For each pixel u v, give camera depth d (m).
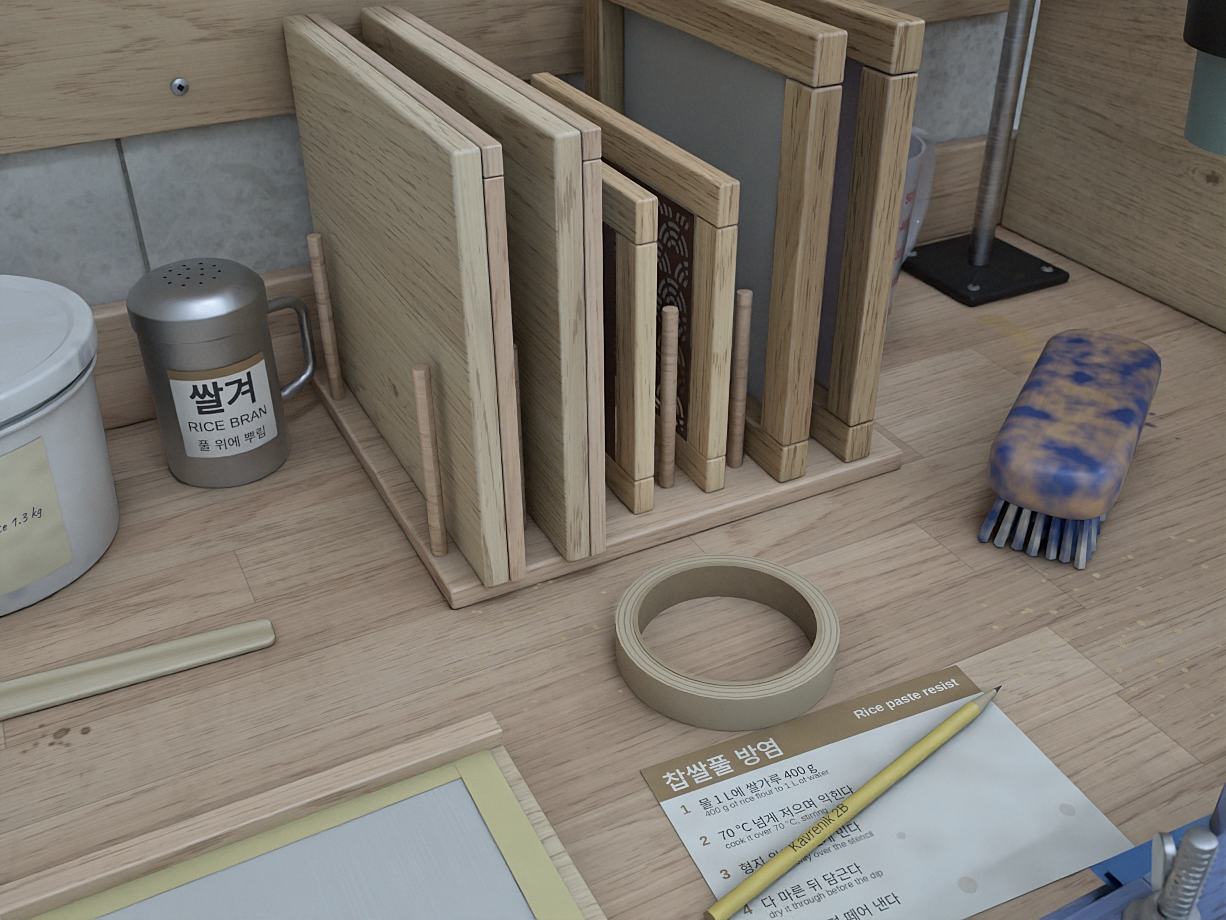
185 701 0.499
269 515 0.610
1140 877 0.379
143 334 0.586
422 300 0.511
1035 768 0.465
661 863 0.429
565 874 0.411
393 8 0.622
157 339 0.583
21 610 0.548
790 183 0.534
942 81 0.860
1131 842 0.436
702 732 0.482
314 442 0.669
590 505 0.544
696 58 0.607
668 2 0.587
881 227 0.556
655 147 0.559
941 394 0.710
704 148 0.622
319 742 0.479
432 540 0.557
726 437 0.590
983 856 0.430
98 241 0.646
